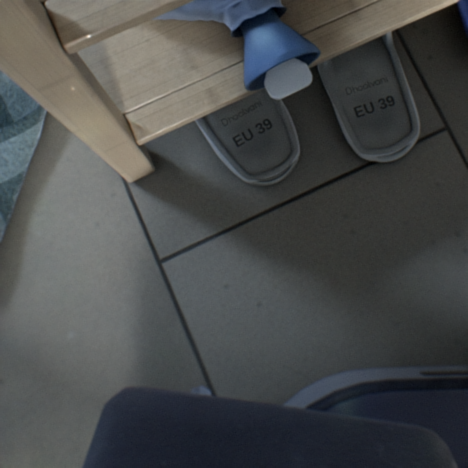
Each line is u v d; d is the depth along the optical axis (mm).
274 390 860
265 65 700
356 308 878
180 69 760
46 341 870
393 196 904
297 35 719
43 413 855
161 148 915
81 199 902
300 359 866
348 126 898
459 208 901
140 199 902
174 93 756
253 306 878
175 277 884
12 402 857
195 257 889
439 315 876
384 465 79
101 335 871
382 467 79
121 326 873
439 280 884
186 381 861
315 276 885
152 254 890
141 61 762
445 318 876
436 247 892
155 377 862
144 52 764
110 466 74
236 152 897
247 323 874
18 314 876
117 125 641
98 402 857
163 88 756
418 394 672
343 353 868
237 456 77
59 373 863
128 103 753
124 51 764
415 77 933
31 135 893
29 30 395
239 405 86
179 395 87
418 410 657
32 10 386
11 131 891
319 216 899
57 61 450
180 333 872
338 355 867
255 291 881
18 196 903
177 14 735
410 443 84
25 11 374
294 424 84
